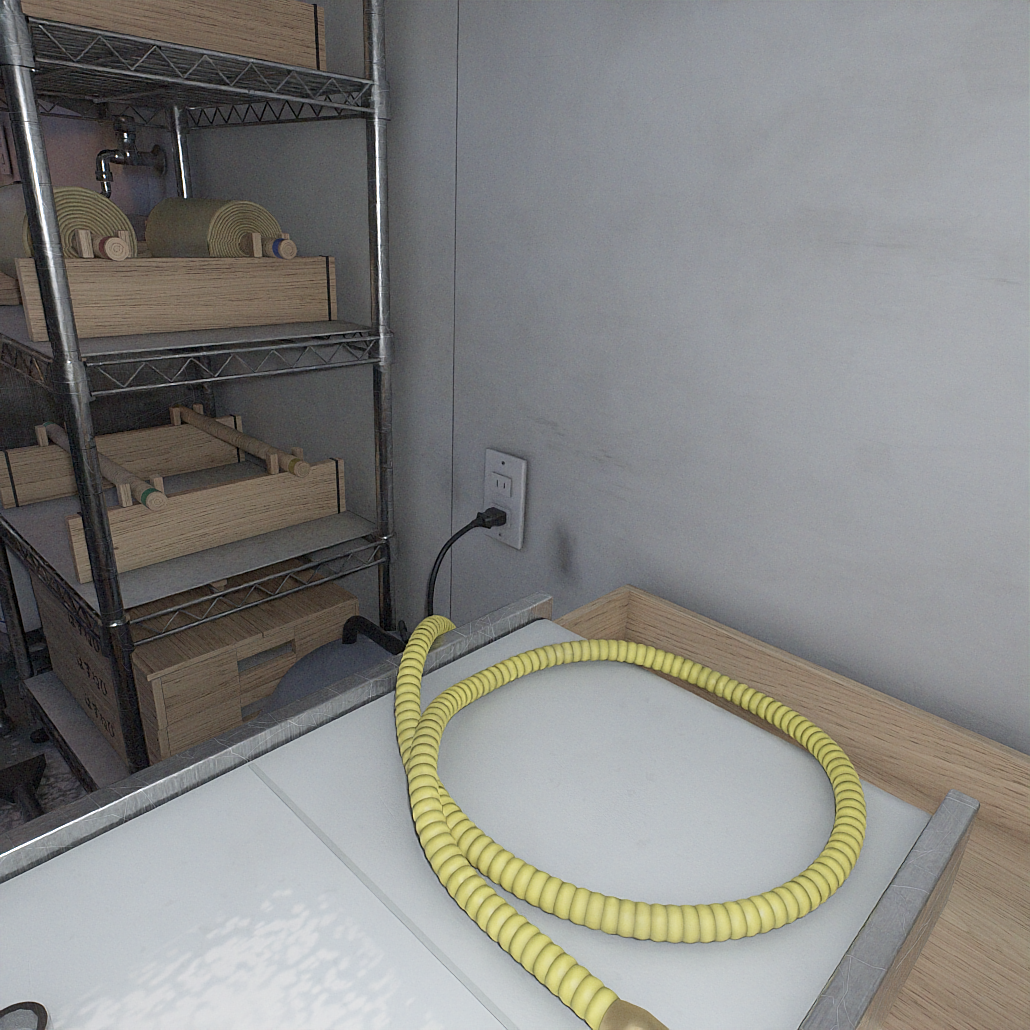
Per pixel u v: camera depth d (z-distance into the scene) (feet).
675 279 2.400
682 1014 0.881
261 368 4.407
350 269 3.579
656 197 2.378
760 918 0.966
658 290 2.452
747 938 0.979
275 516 3.675
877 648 2.228
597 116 2.455
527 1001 0.887
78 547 3.054
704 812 1.184
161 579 3.176
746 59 2.087
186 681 3.294
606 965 0.934
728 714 1.430
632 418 2.646
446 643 1.534
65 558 3.315
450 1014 0.868
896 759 2.159
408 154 3.115
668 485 2.608
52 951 0.917
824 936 0.987
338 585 4.387
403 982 0.901
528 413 2.992
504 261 2.888
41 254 2.348
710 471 2.479
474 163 2.874
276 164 3.799
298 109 3.563
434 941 0.954
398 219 3.255
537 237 2.748
